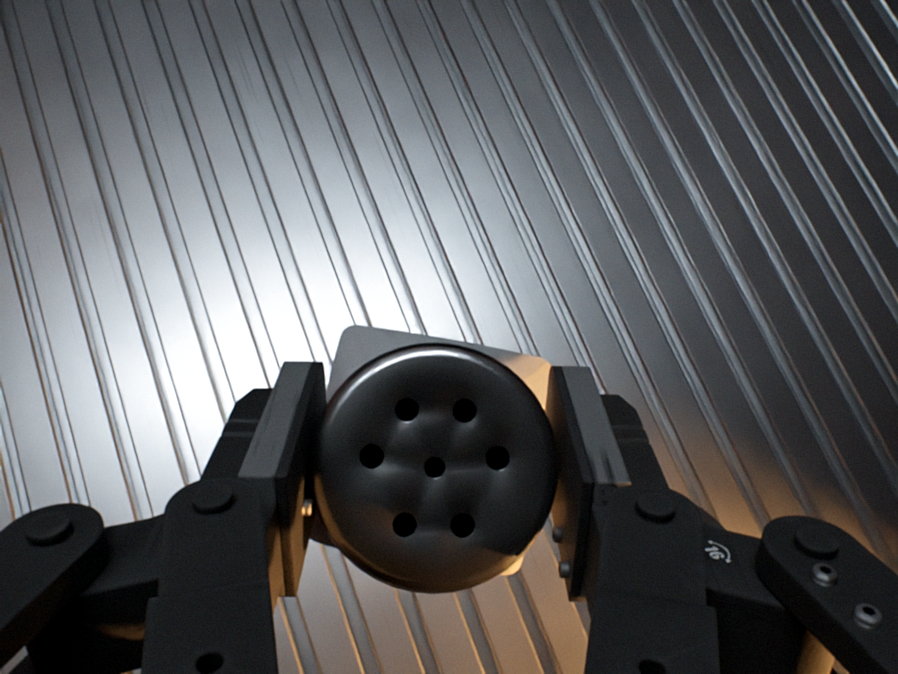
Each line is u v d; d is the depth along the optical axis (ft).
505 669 1.435
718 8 1.997
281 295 1.623
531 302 1.667
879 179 1.841
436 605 1.460
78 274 1.640
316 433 0.404
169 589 0.283
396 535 0.397
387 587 1.462
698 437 1.605
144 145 1.747
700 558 0.303
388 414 0.402
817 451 1.618
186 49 1.788
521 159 1.774
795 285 1.739
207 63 1.781
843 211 1.812
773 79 1.905
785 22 1.963
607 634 0.247
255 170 1.751
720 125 1.850
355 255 1.665
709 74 1.893
